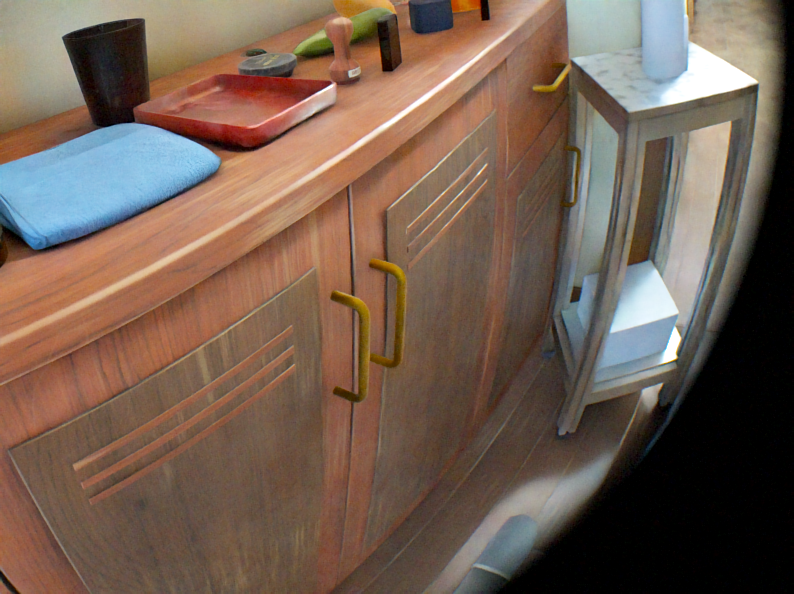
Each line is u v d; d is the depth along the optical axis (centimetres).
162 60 82.4
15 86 70.9
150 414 35.4
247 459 41.3
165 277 34.1
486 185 63.0
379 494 57.7
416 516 72.4
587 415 74.4
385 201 49.6
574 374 73.2
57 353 30.2
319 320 45.2
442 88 52.2
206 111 60.6
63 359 32.1
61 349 30.3
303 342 43.7
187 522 38.1
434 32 72.0
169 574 37.5
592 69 81.3
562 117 85.5
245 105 59.6
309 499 47.8
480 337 69.1
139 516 35.3
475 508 67.8
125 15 79.1
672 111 58.2
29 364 29.3
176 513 37.3
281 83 60.7
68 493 31.9
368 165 45.1
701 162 132.8
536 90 72.8
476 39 63.8
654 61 68.1
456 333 62.9
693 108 56.5
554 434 75.1
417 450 62.2
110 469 33.5
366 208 47.9
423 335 56.9
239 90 65.3
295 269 42.9
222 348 38.7
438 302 58.1
